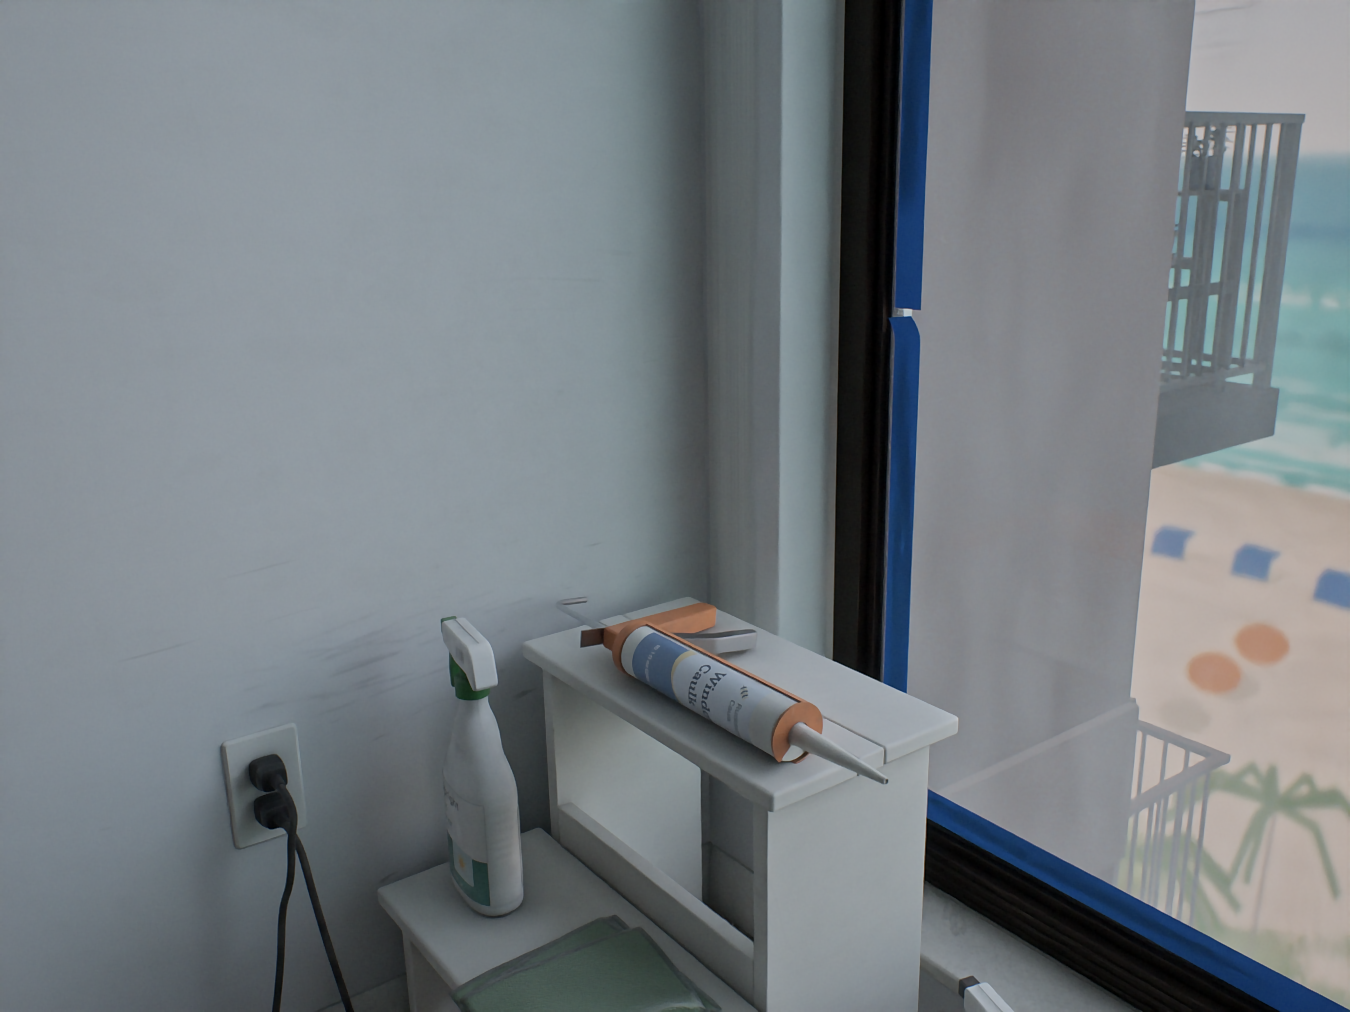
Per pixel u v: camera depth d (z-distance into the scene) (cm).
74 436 96.5
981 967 117.2
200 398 101.8
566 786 125.6
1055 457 177.9
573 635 124.1
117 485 99.3
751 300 125.2
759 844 96.4
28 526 95.9
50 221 92.2
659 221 126.3
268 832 113.5
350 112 104.3
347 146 104.8
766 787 92.9
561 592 128.8
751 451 129.8
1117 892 113.4
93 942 106.2
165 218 97.1
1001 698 182.7
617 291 124.9
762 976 99.5
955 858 127.8
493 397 118.8
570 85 116.6
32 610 97.4
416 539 116.9
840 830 100.8
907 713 105.0
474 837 111.1
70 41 90.5
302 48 100.8
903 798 105.1
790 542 130.1
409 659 119.3
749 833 143.3
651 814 133.8
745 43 118.8
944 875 128.4
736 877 145.7
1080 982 114.8
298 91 101.3
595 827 121.2
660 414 131.8
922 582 165.3
